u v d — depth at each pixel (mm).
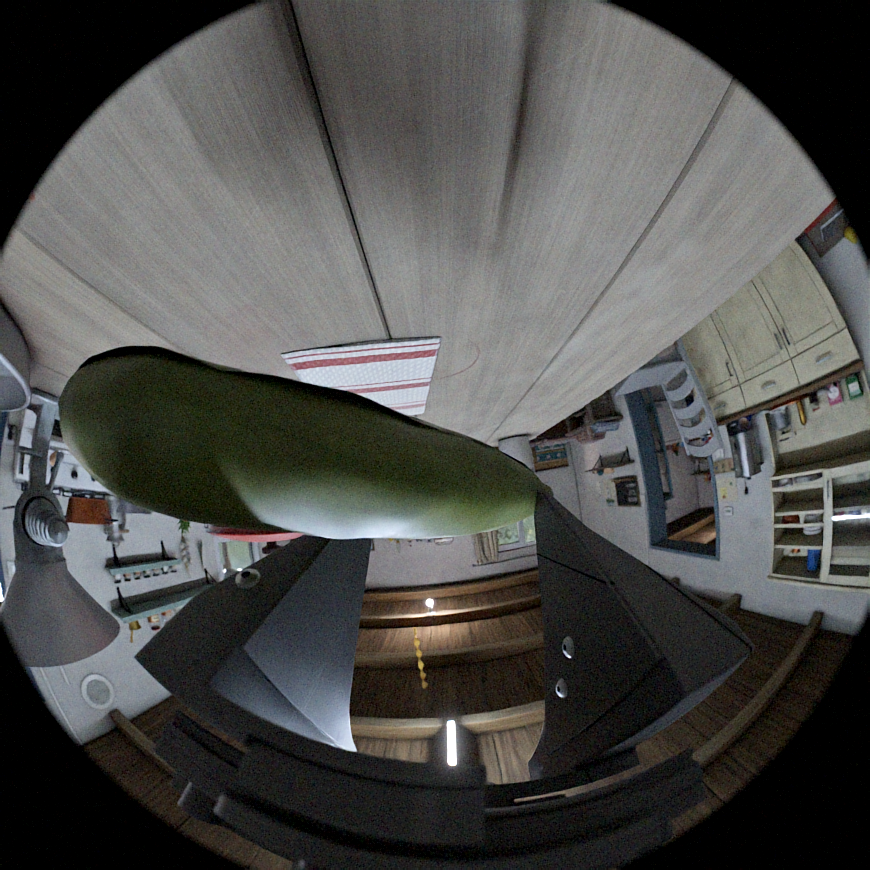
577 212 90
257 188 61
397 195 84
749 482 994
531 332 211
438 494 55
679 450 4079
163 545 1217
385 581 3844
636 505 2496
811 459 439
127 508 742
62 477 334
